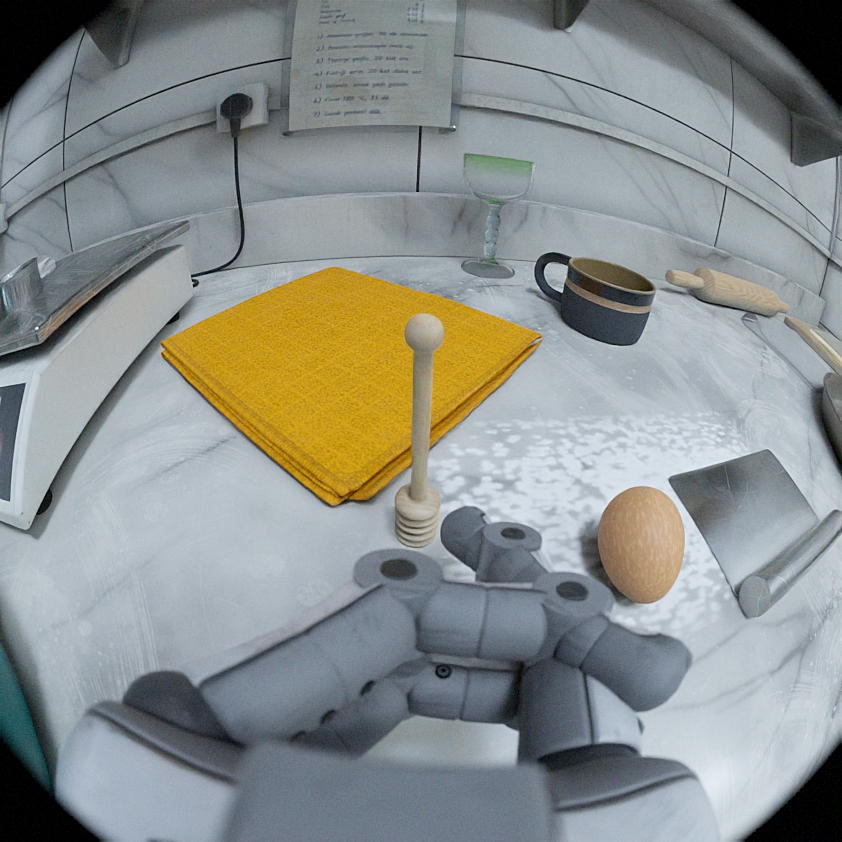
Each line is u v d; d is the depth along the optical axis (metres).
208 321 0.320
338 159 0.448
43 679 0.085
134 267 0.286
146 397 0.261
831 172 0.365
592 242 0.528
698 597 0.156
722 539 0.180
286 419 0.225
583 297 0.343
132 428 0.233
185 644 0.131
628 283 0.380
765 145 0.394
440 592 0.068
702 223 0.541
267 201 0.455
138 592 0.145
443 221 0.492
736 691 0.109
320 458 0.204
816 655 0.102
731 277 0.503
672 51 0.302
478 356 0.286
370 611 0.060
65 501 0.176
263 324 0.314
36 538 0.149
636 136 0.429
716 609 0.148
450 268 0.488
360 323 0.316
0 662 0.057
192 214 0.443
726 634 0.135
